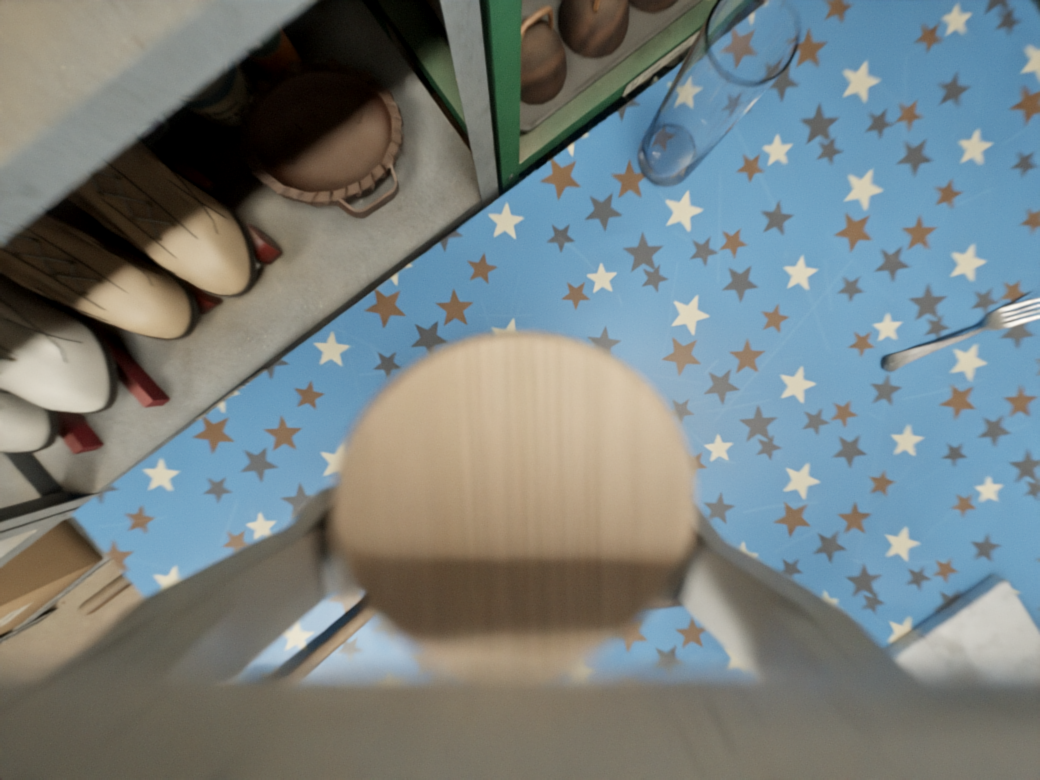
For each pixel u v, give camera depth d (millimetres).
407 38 550
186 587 55
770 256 409
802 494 430
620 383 60
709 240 405
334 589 75
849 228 409
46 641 1124
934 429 429
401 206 586
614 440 61
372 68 570
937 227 412
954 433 430
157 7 192
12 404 488
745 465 425
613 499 63
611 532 64
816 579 438
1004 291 420
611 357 60
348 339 401
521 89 538
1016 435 433
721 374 417
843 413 424
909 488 434
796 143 401
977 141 407
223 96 507
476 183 587
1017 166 410
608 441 61
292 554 66
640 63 563
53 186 218
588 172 396
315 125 555
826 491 431
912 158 406
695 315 411
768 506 430
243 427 404
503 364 58
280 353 601
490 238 398
